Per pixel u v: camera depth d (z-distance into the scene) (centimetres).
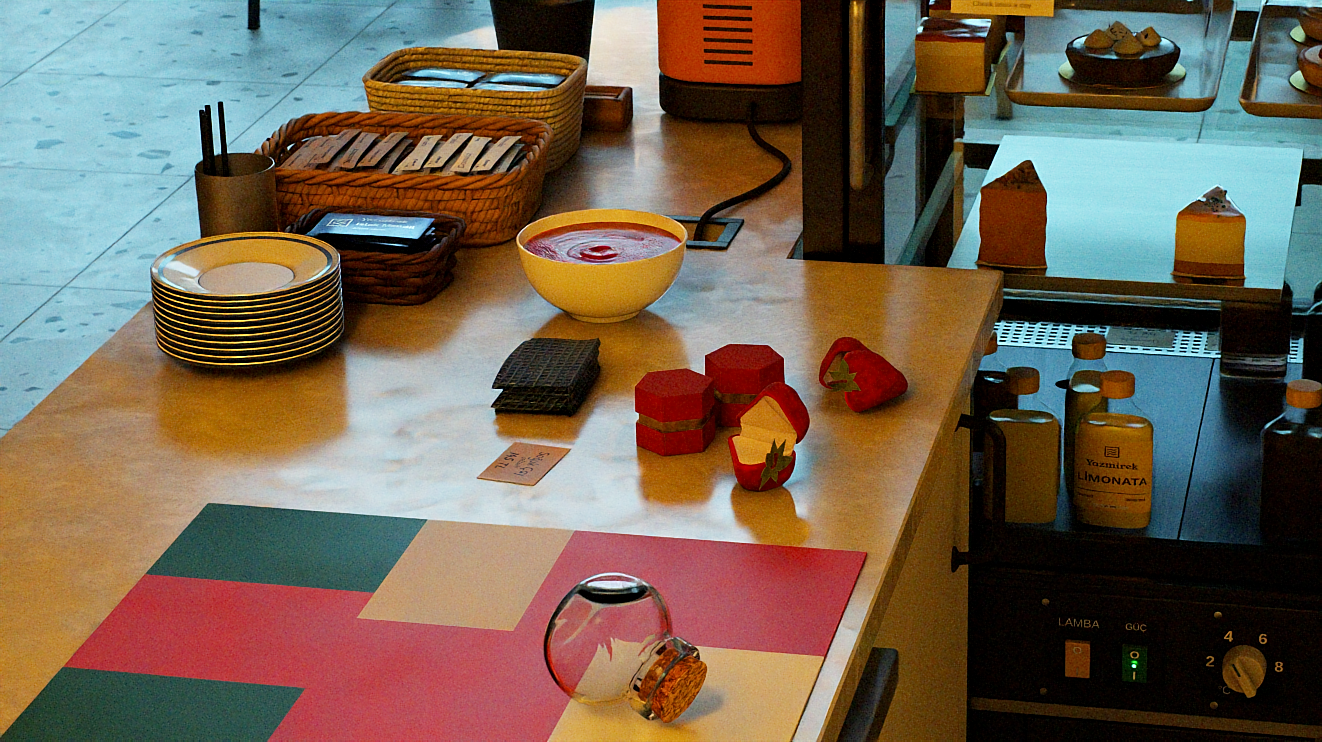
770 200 289.1
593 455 235.6
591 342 250.0
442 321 262.4
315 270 253.9
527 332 259.5
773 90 308.1
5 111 633.6
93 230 564.6
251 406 246.2
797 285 268.3
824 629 207.4
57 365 504.0
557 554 219.1
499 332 259.7
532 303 265.8
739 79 308.2
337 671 203.5
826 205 273.1
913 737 252.3
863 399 240.3
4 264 549.0
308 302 250.3
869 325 259.1
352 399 247.0
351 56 664.3
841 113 269.9
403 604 212.4
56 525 226.3
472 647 206.2
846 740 205.7
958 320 259.7
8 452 238.9
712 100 309.7
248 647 207.0
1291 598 276.7
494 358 254.3
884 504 226.1
